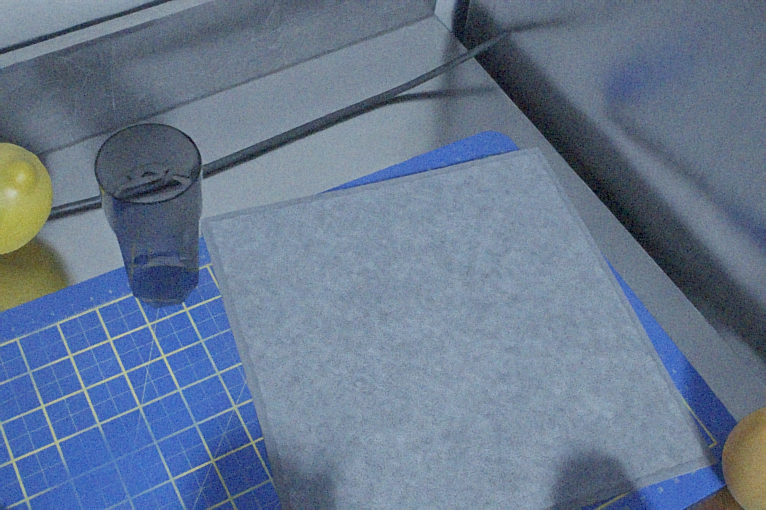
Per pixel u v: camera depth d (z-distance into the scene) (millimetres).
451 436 607
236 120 758
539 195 727
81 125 724
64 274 663
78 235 683
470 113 782
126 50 699
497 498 586
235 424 604
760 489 557
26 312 638
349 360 633
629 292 685
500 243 698
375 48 817
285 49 782
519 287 677
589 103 746
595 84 731
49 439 589
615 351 653
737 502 604
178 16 704
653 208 724
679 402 634
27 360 618
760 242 643
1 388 606
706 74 632
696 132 658
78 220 691
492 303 668
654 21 655
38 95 685
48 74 677
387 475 589
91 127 730
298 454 593
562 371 641
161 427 599
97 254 675
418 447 601
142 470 582
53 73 679
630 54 687
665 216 716
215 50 743
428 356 639
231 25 735
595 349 652
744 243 656
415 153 752
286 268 671
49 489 571
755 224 642
